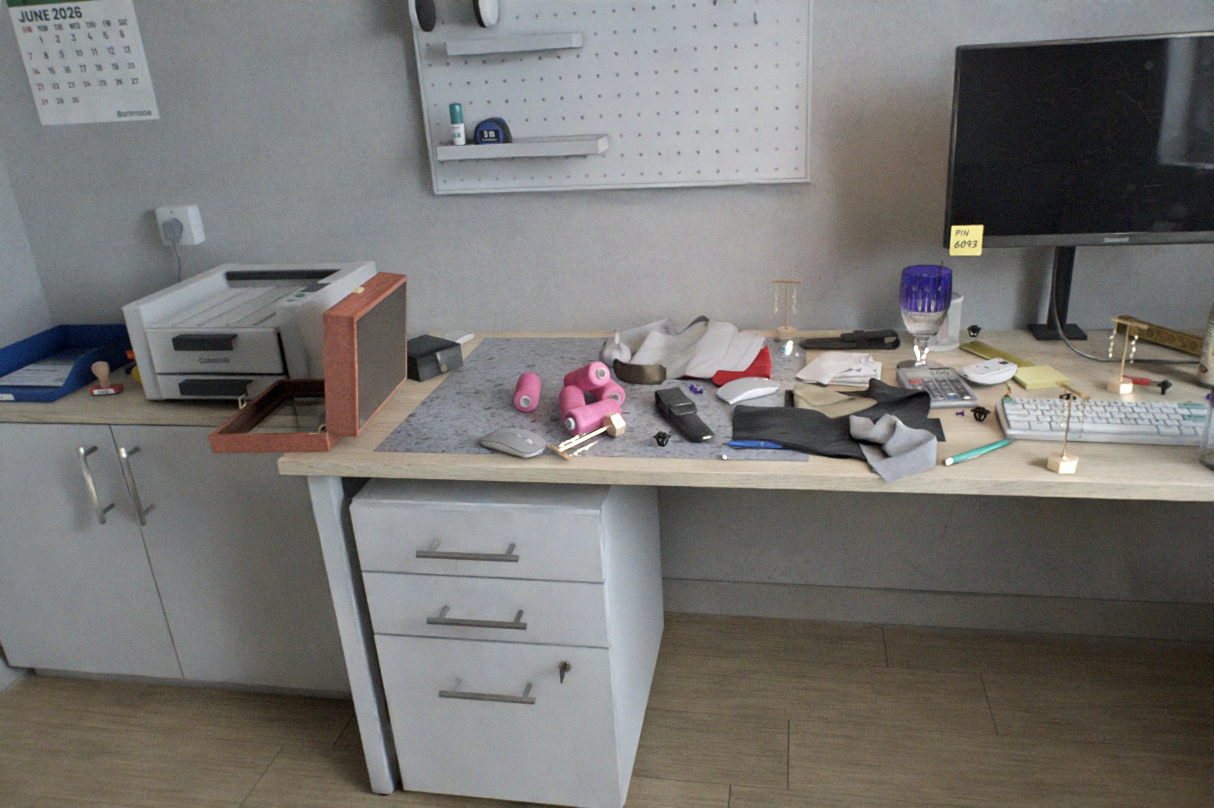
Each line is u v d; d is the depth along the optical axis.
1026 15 1.638
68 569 1.956
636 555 1.752
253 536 1.831
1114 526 1.971
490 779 1.667
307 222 2.041
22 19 1.978
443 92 1.851
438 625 1.553
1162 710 1.837
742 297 1.927
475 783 1.678
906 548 2.080
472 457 1.413
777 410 1.455
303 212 2.034
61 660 2.066
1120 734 1.783
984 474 1.259
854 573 2.128
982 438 1.365
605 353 1.728
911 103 1.727
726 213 1.867
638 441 1.427
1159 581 2.000
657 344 1.767
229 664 1.977
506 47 1.723
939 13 1.662
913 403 1.477
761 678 2.001
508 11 1.770
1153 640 2.038
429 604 1.539
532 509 1.444
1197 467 1.240
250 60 1.925
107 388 1.870
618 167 1.845
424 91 1.855
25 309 2.186
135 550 1.901
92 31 1.960
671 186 1.838
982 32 1.661
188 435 1.765
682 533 2.171
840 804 1.666
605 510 1.455
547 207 1.930
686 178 1.829
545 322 2.029
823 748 1.797
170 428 1.766
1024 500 1.986
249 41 1.910
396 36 1.852
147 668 2.026
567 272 1.976
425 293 2.055
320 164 1.984
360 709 1.673
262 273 1.964
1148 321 1.799
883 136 1.758
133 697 2.072
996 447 1.323
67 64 1.999
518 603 1.505
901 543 2.078
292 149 1.983
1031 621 2.081
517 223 1.955
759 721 1.878
